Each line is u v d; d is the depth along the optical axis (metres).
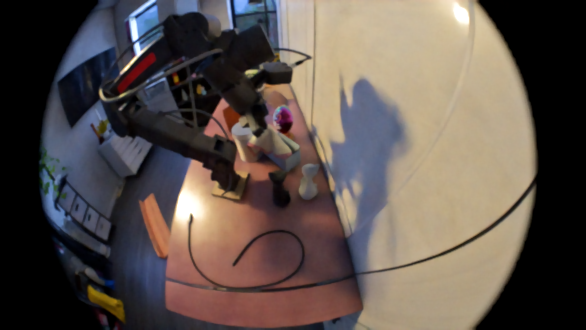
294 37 0.563
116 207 1.074
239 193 0.384
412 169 0.122
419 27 0.059
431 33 0.051
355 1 0.118
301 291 0.231
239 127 0.419
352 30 0.161
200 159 0.295
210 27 0.124
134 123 0.195
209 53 0.137
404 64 0.100
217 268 0.261
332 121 0.339
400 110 0.127
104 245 0.620
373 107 0.176
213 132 0.606
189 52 0.134
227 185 0.368
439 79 0.067
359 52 0.168
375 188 0.198
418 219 0.106
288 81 0.234
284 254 0.288
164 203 1.183
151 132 0.218
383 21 0.097
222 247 0.297
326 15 0.216
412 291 0.088
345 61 0.216
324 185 0.404
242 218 0.348
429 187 0.094
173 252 0.273
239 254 0.284
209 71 0.166
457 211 0.061
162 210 1.128
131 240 0.849
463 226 0.052
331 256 0.278
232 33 0.137
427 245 0.088
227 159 0.300
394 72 0.118
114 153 1.002
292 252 0.290
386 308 0.121
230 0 1.087
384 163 0.172
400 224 0.134
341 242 0.297
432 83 0.076
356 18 0.138
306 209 0.359
